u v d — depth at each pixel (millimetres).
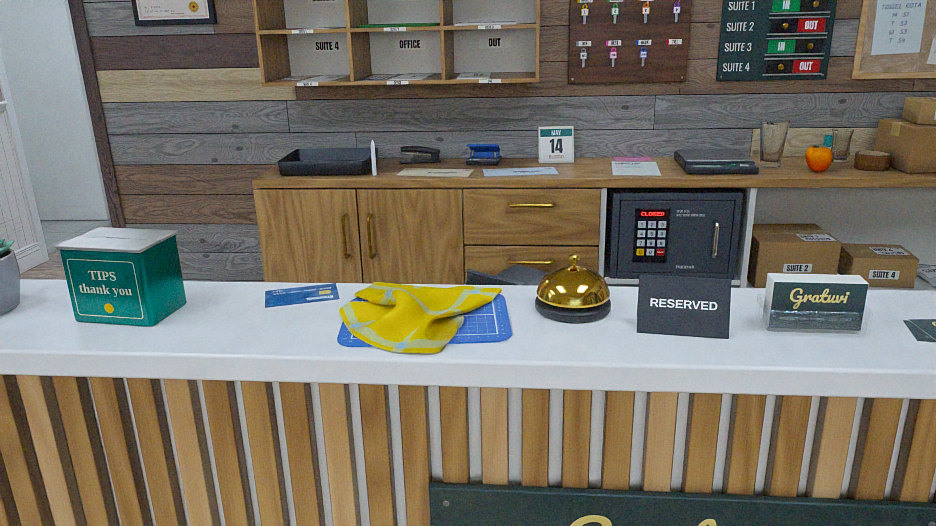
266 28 2346
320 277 2458
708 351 695
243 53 2582
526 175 2322
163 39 2594
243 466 854
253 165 2719
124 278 765
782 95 2451
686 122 2511
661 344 712
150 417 831
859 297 709
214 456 842
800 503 771
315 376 711
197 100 2656
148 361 724
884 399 735
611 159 2533
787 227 2467
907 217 2522
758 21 2370
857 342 705
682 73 2443
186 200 2792
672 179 2234
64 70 4847
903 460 764
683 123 2513
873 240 2560
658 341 718
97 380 821
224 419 822
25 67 4857
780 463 770
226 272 2880
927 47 2343
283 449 852
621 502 792
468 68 2515
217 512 887
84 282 778
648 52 2431
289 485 869
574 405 772
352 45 2285
